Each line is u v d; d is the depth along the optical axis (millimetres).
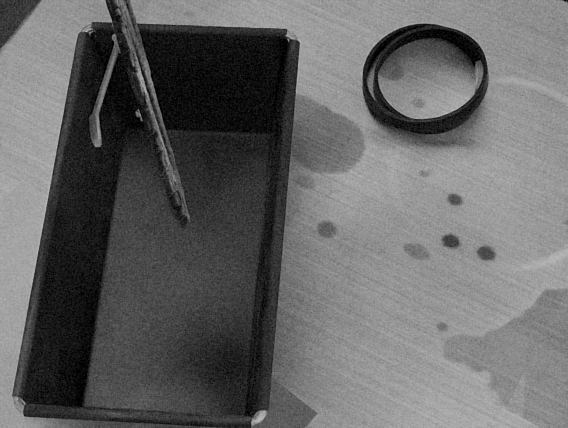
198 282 675
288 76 652
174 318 666
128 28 436
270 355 582
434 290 669
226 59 677
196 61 680
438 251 679
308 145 712
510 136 707
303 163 707
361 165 704
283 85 657
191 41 671
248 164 707
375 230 686
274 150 655
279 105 661
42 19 760
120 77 693
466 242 680
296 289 674
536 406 639
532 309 661
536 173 696
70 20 759
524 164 698
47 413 573
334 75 731
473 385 645
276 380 653
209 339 660
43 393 598
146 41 674
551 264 672
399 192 696
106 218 688
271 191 639
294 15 751
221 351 657
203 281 675
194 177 705
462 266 674
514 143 704
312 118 719
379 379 650
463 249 678
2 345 667
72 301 636
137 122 717
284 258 682
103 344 661
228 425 568
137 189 703
